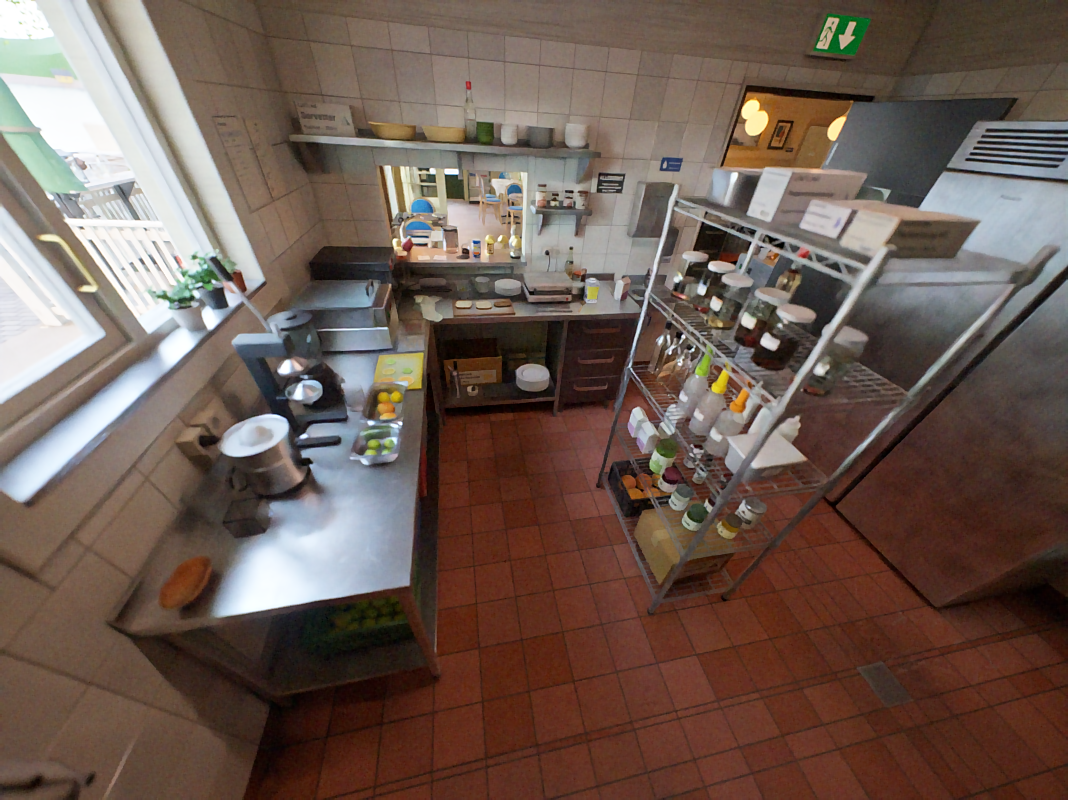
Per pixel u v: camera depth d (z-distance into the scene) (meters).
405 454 1.316
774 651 1.697
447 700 1.488
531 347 3.196
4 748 0.630
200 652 1.003
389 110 2.028
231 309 1.319
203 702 1.055
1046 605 1.951
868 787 1.363
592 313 2.389
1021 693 1.630
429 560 1.738
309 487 1.180
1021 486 1.539
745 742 1.440
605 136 2.294
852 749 1.444
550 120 2.190
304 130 1.870
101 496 0.803
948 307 1.717
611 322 2.480
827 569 2.035
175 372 1.045
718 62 2.165
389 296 1.884
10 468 0.726
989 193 1.562
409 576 0.973
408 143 1.936
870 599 1.917
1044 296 1.464
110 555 0.826
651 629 1.740
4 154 0.786
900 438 1.983
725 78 2.221
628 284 2.538
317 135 1.857
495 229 7.729
